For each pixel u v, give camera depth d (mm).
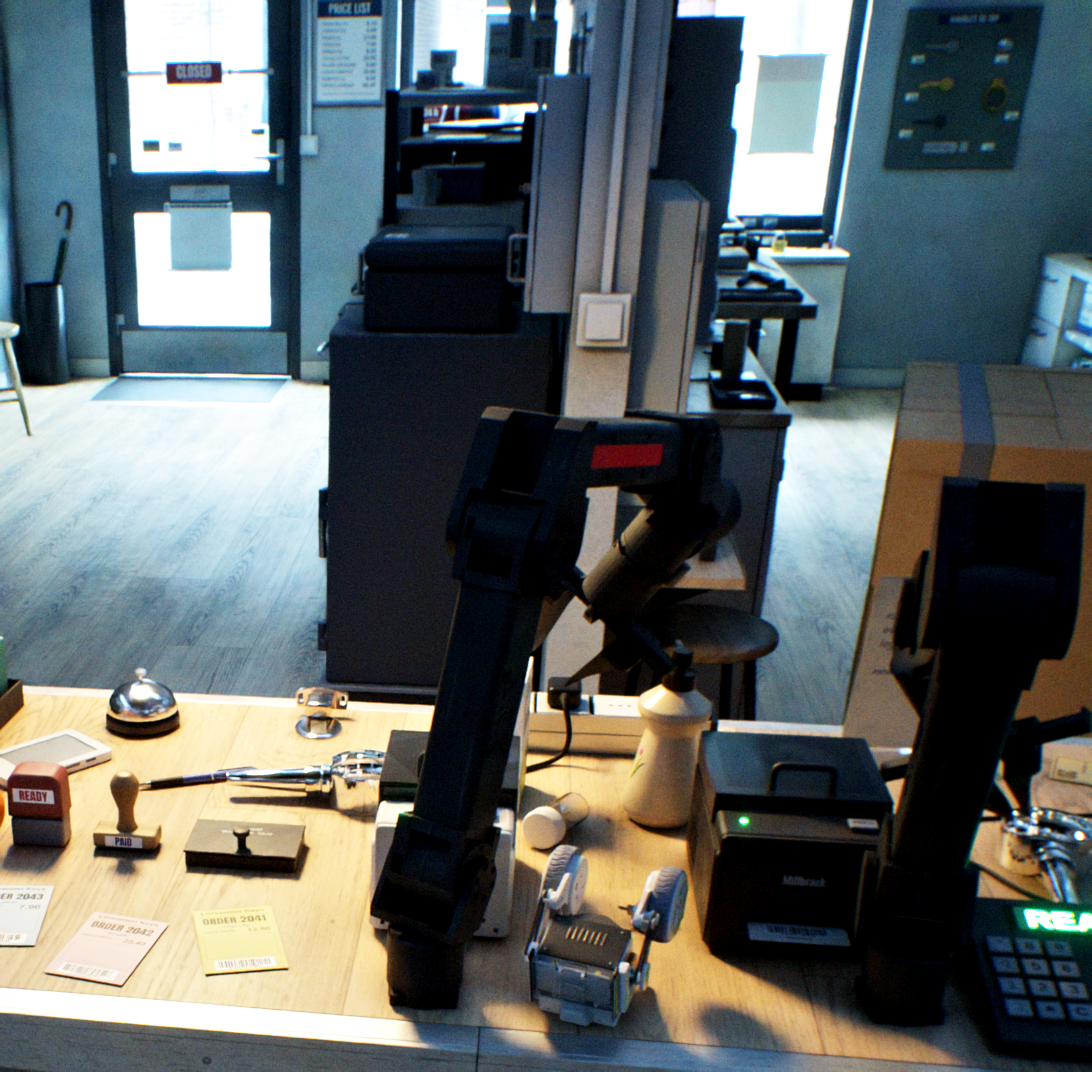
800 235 7139
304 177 7509
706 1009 1229
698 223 2524
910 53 6825
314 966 1298
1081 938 1238
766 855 1254
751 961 1292
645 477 1246
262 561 5124
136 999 1257
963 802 1099
